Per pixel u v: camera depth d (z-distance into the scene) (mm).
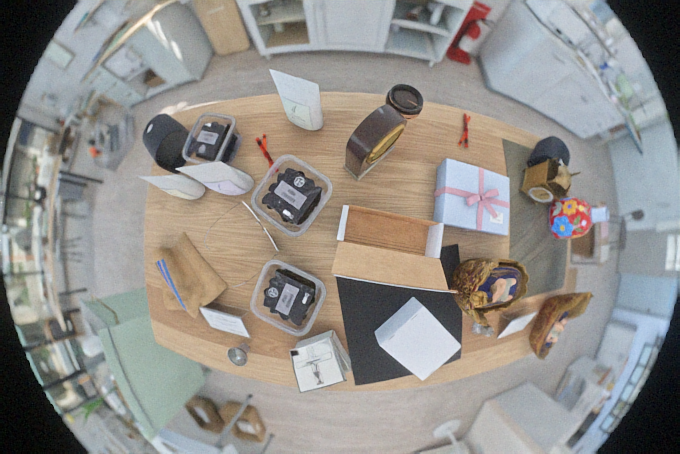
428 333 324
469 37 974
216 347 378
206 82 1258
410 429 1081
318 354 312
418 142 405
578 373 811
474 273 275
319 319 384
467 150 405
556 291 381
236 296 386
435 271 305
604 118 633
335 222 395
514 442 480
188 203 398
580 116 875
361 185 399
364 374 372
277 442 1067
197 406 947
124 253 1171
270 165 397
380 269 295
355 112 409
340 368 288
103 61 464
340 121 408
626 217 980
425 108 410
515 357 371
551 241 389
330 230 394
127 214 1192
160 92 1257
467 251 391
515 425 625
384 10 762
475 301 236
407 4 875
